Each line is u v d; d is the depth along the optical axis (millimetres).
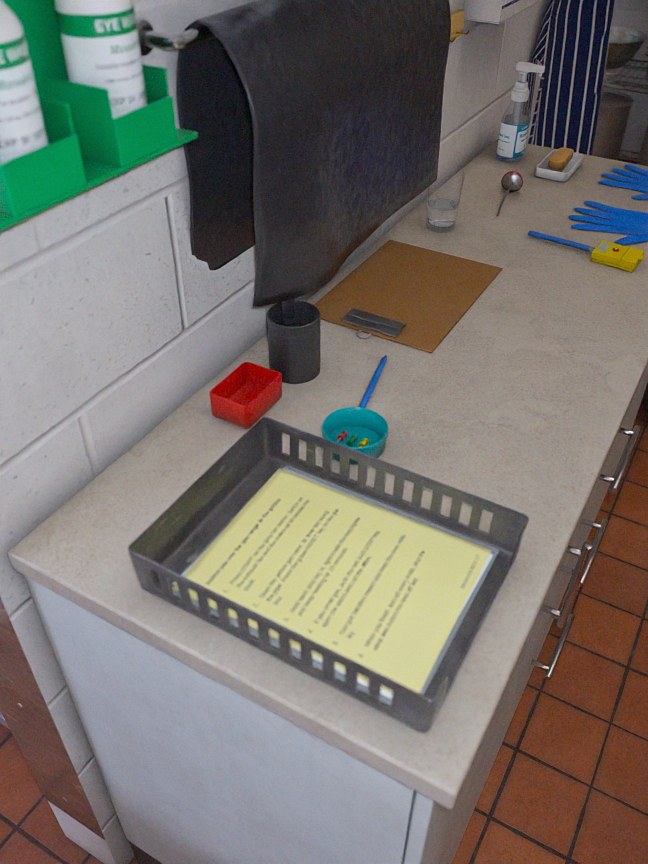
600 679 1750
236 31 818
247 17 839
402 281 1334
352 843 848
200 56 868
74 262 818
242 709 794
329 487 926
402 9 1081
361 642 755
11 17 581
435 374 1125
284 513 890
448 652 753
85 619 873
